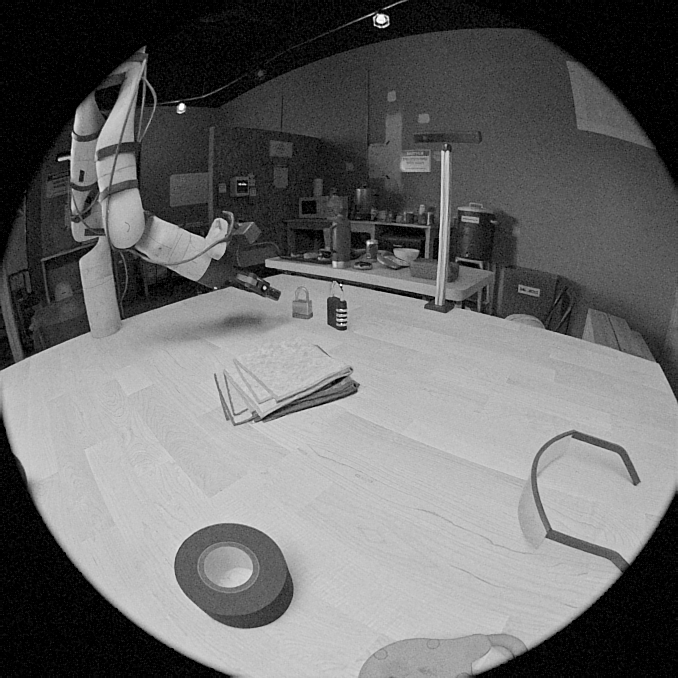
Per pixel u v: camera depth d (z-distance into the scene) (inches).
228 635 5.15
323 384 16.48
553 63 65.06
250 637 5.24
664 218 62.75
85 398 14.81
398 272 60.02
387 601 6.73
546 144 84.20
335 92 127.09
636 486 8.68
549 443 10.31
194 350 21.89
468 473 11.60
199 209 206.50
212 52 145.14
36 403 13.09
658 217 64.55
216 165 106.43
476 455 12.55
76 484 8.77
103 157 11.82
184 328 25.98
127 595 5.25
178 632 4.73
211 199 111.48
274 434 13.96
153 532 8.02
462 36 80.55
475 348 22.73
